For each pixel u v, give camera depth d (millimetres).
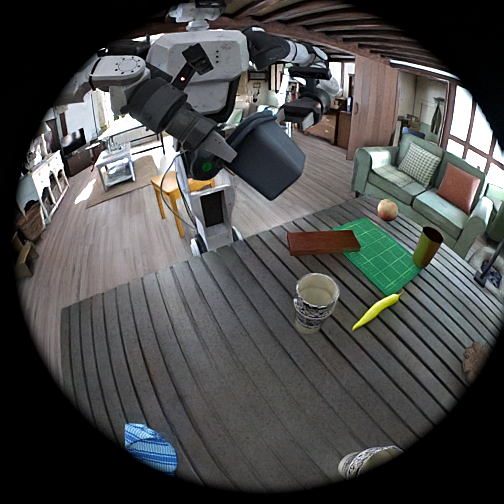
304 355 407
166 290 531
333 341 428
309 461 238
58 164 2690
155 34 1206
